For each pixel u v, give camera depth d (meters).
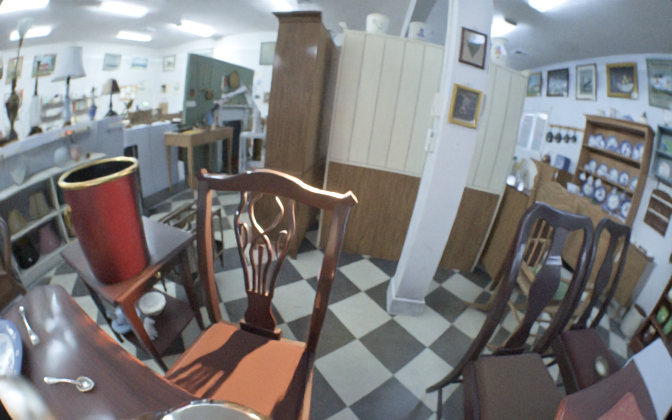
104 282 0.505
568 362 0.543
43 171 0.904
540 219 1.434
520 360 0.599
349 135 1.736
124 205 0.528
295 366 0.596
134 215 0.583
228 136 3.201
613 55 1.223
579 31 1.378
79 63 0.981
